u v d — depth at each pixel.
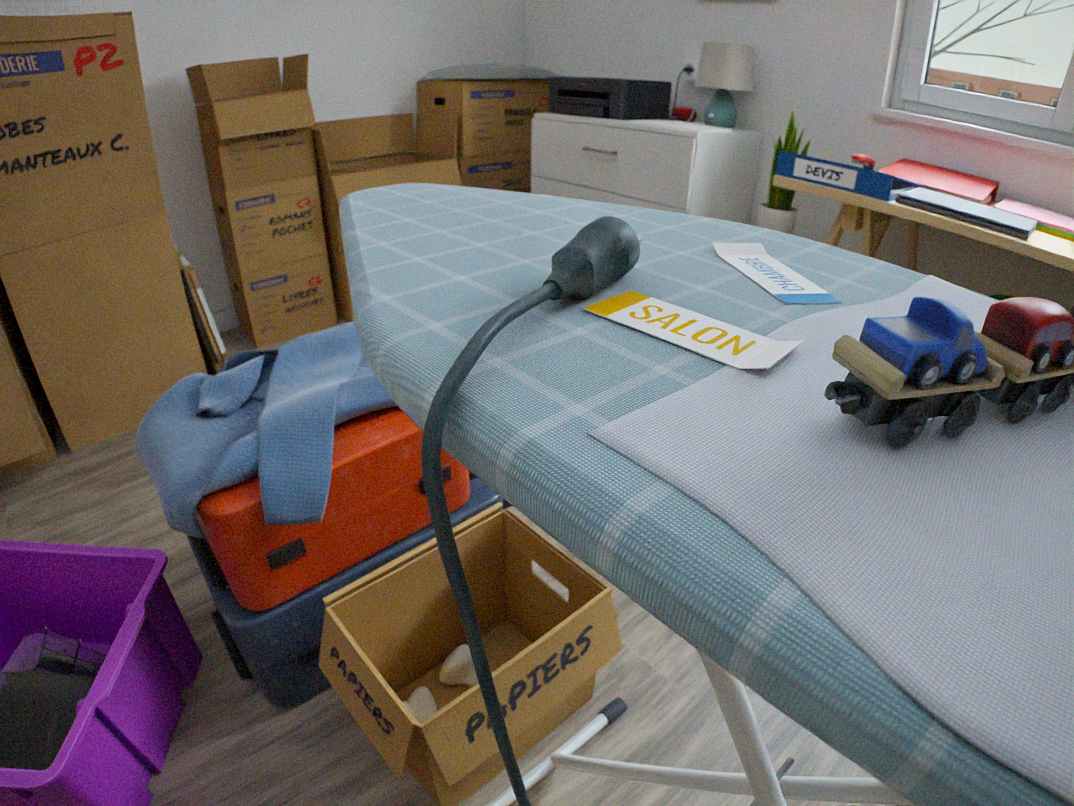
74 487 1.413
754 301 0.319
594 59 2.431
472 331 0.275
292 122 1.851
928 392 0.183
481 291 0.321
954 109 1.532
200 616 1.095
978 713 0.107
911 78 1.578
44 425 1.494
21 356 1.460
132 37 1.227
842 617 0.134
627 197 2.031
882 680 0.119
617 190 2.054
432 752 0.647
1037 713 0.104
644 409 0.217
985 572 0.143
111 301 1.483
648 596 0.162
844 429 0.207
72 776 0.588
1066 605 0.130
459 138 2.318
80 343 1.461
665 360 0.253
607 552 0.170
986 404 0.225
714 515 0.168
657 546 0.160
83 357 1.481
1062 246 1.050
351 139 2.317
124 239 1.442
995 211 1.185
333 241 2.184
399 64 2.330
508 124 2.413
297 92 1.846
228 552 0.751
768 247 0.418
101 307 1.468
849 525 0.163
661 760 0.884
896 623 0.131
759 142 1.996
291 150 1.931
